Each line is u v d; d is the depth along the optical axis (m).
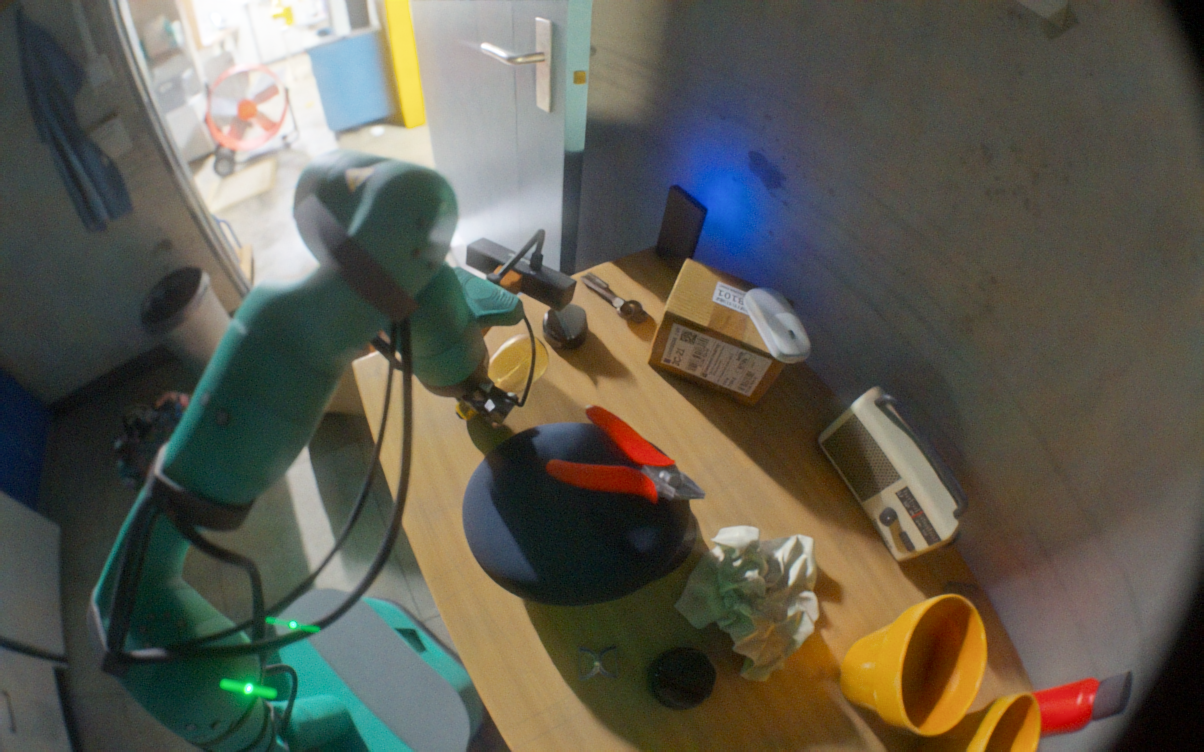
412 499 0.435
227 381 0.164
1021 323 0.237
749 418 0.492
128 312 1.189
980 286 0.279
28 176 0.644
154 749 0.458
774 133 0.472
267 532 1.020
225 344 0.172
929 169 0.296
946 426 0.352
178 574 0.178
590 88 0.798
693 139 0.614
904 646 0.192
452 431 0.493
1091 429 0.153
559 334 0.553
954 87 0.229
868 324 0.441
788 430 0.477
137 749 0.429
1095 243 0.133
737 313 0.467
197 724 0.108
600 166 0.890
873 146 0.350
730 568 0.348
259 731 0.197
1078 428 0.170
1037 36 0.117
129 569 0.119
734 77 0.486
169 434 1.016
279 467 0.181
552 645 0.334
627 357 0.561
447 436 0.488
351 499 1.111
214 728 0.116
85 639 0.617
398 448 0.477
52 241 0.825
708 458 0.460
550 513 0.334
